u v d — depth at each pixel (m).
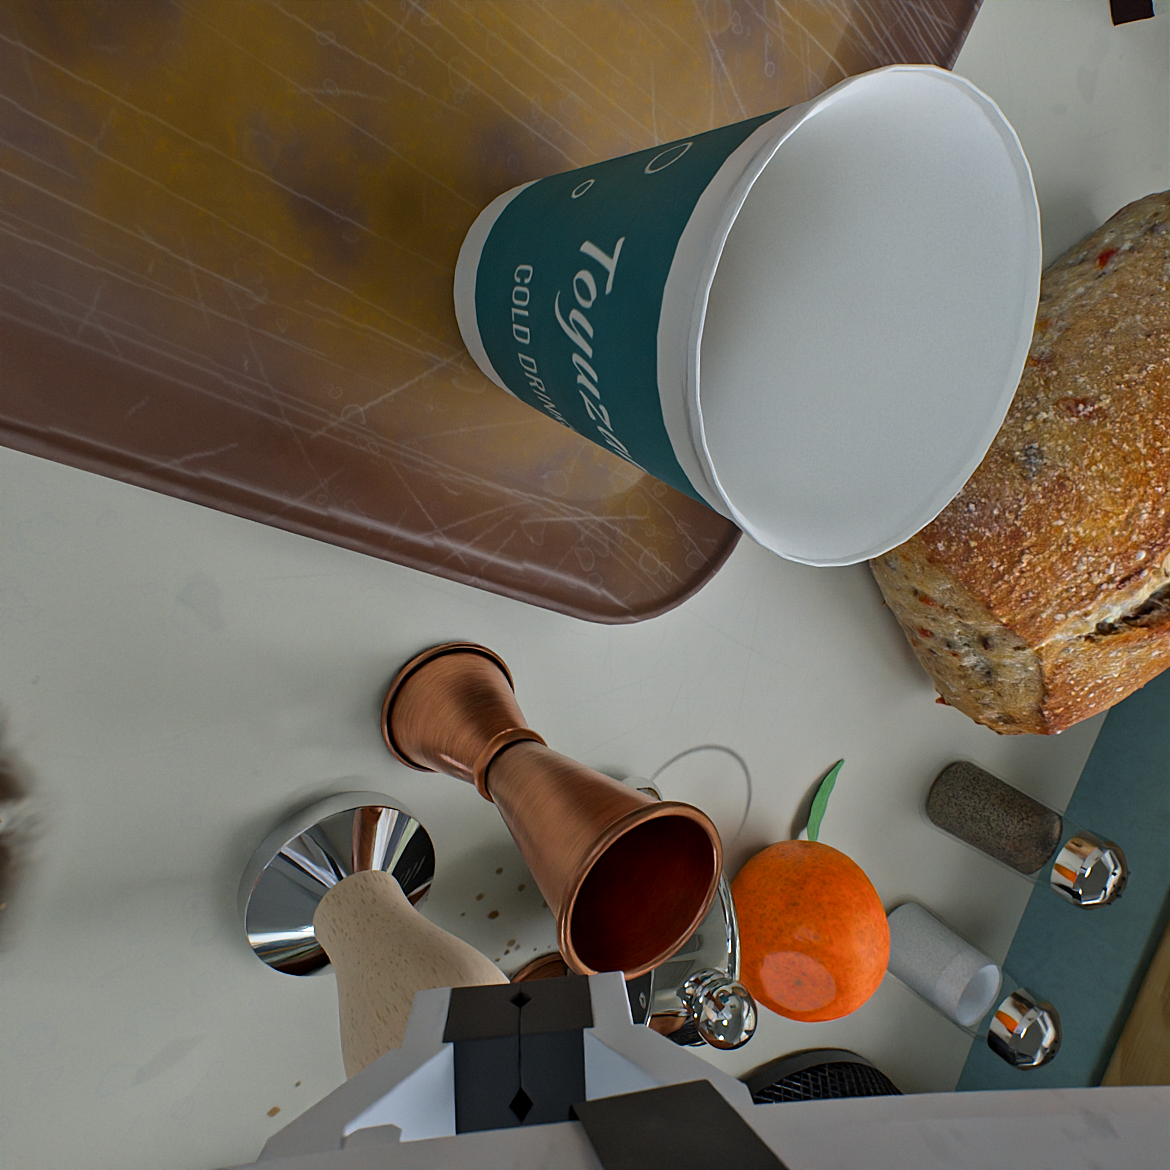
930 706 0.471
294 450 0.255
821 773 0.440
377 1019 0.238
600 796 0.235
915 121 0.191
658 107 0.288
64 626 0.247
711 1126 0.088
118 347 0.230
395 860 0.303
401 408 0.273
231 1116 0.322
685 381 0.171
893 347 0.234
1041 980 0.616
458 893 0.344
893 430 0.230
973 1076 0.641
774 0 0.299
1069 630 0.362
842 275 0.239
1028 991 0.457
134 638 0.257
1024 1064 0.446
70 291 0.224
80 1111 0.293
